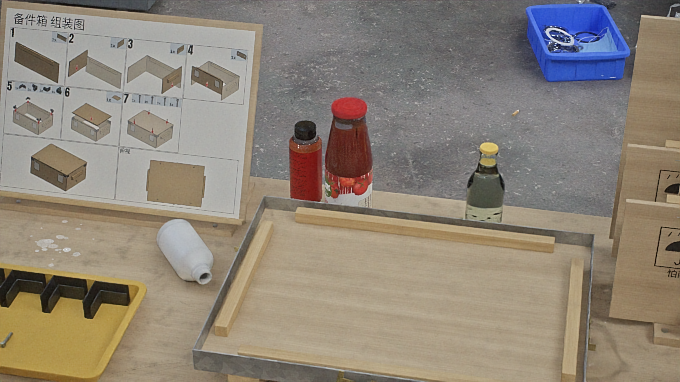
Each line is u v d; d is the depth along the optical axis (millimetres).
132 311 1821
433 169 3240
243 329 1746
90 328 1829
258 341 1724
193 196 2025
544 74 3646
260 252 1871
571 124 3433
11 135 2071
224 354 1668
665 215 1728
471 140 3361
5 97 2067
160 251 1994
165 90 2018
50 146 2061
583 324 1756
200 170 2019
